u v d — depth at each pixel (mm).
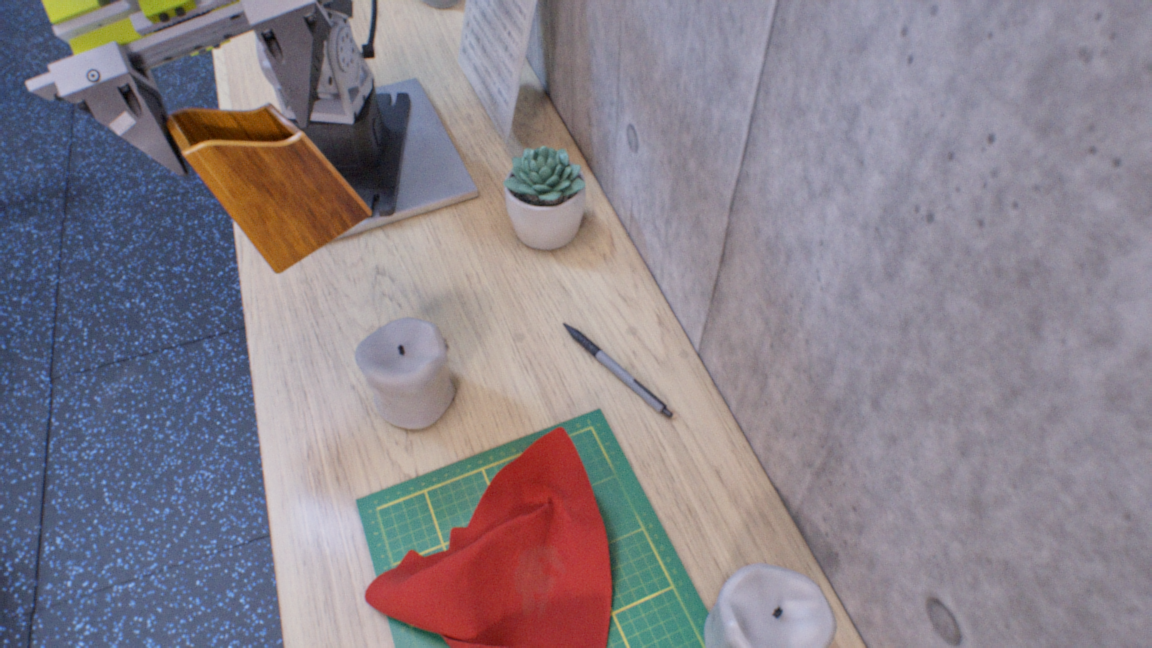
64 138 2015
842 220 421
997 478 359
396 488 610
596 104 776
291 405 664
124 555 1301
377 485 615
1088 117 264
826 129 411
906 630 479
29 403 1496
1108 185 264
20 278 1704
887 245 389
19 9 2429
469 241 786
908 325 391
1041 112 281
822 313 469
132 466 1407
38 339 1596
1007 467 351
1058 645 351
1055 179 283
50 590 1265
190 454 1422
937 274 359
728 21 478
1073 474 315
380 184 810
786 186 467
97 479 1392
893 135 362
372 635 542
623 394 667
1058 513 329
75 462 1414
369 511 598
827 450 512
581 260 767
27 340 1594
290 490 613
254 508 1352
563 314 724
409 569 565
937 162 339
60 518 1345
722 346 637
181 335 1598
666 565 568
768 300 533
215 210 1835
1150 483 281
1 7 2438
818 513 552
